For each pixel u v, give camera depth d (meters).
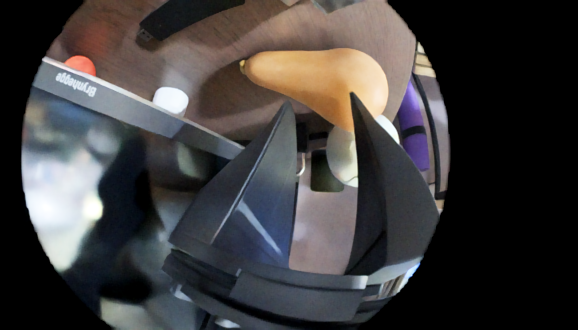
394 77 0.099
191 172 0.144
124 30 0.093
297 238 0.575
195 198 0.058
